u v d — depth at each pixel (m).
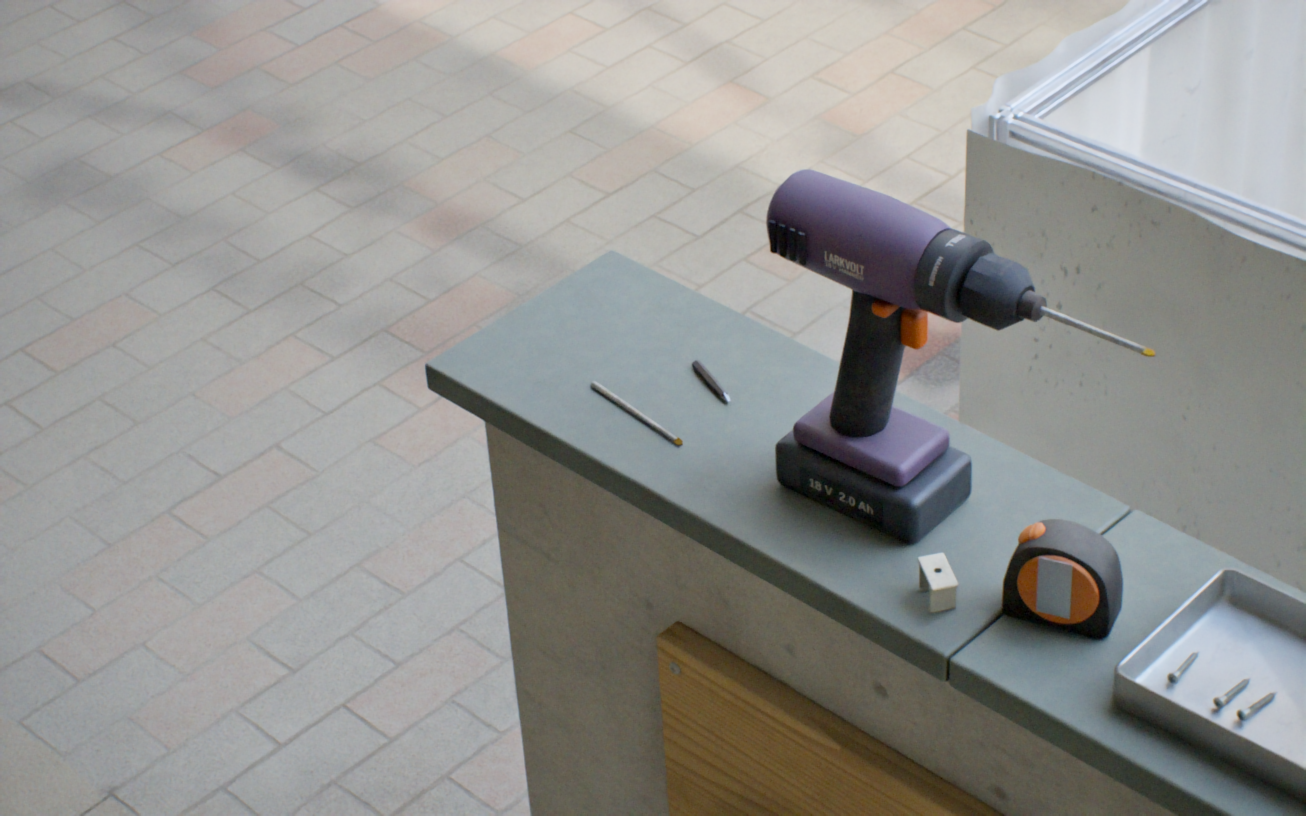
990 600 1.761
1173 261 2.030
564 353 2.009
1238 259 1.973
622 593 2.022
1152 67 2.342
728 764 1.982
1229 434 2.062
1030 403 2.206
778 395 1.953
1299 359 1.981
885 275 1.699
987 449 1.889
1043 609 1.724
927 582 1.769
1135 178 2.043
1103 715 1.670
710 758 1.996
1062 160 2.086
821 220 1.722
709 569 1.923
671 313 2.043
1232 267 1.981
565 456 1.930
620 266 2.098
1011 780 1.785
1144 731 1.657
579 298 2.066
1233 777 1.621
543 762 2.238
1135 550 1.793
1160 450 2.138
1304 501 2.051
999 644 1.727
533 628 2.143
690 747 2.009
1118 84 2.280
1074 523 1.715
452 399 2.004
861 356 1.767
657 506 1.876
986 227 2.137
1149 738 1.652
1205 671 1.692
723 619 1.941
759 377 1.972
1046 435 2.217
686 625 1.980
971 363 2.224
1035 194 2.088
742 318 2.033
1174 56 2.355
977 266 1.673
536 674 2.176
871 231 1.701
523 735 2.241
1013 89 2.178
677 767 2.036
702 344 2.009
